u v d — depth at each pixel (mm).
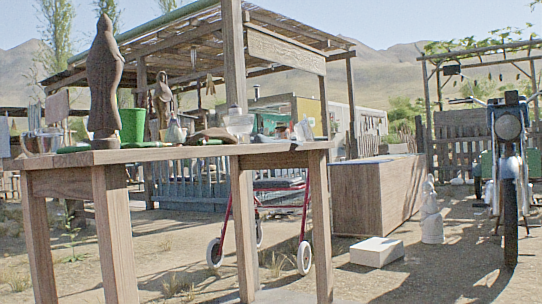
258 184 2559
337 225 3046
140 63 5367
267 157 1715
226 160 4557
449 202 4302
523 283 1717
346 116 10474
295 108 7951
